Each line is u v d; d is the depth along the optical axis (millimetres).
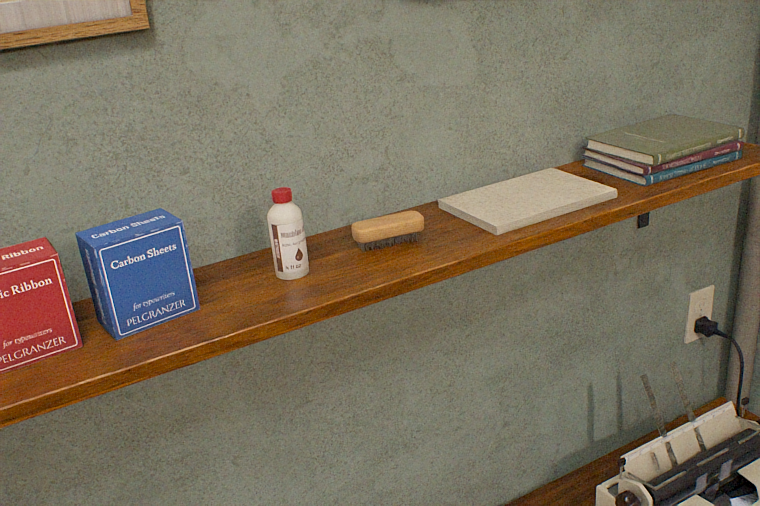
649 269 1446
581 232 1035
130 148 905
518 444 1423
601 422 1526
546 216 1036
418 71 1063
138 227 827
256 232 1021
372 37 1012
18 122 838
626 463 1254
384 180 1093
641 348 1513
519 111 1173
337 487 1238
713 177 1137
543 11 1135
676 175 1142
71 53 842
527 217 1021
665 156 1112
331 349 1143
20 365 792
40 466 978
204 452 1092
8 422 734
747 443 1308
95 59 855
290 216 902
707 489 1258
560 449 1490
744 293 1542
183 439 1068
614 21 1208
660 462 1280
